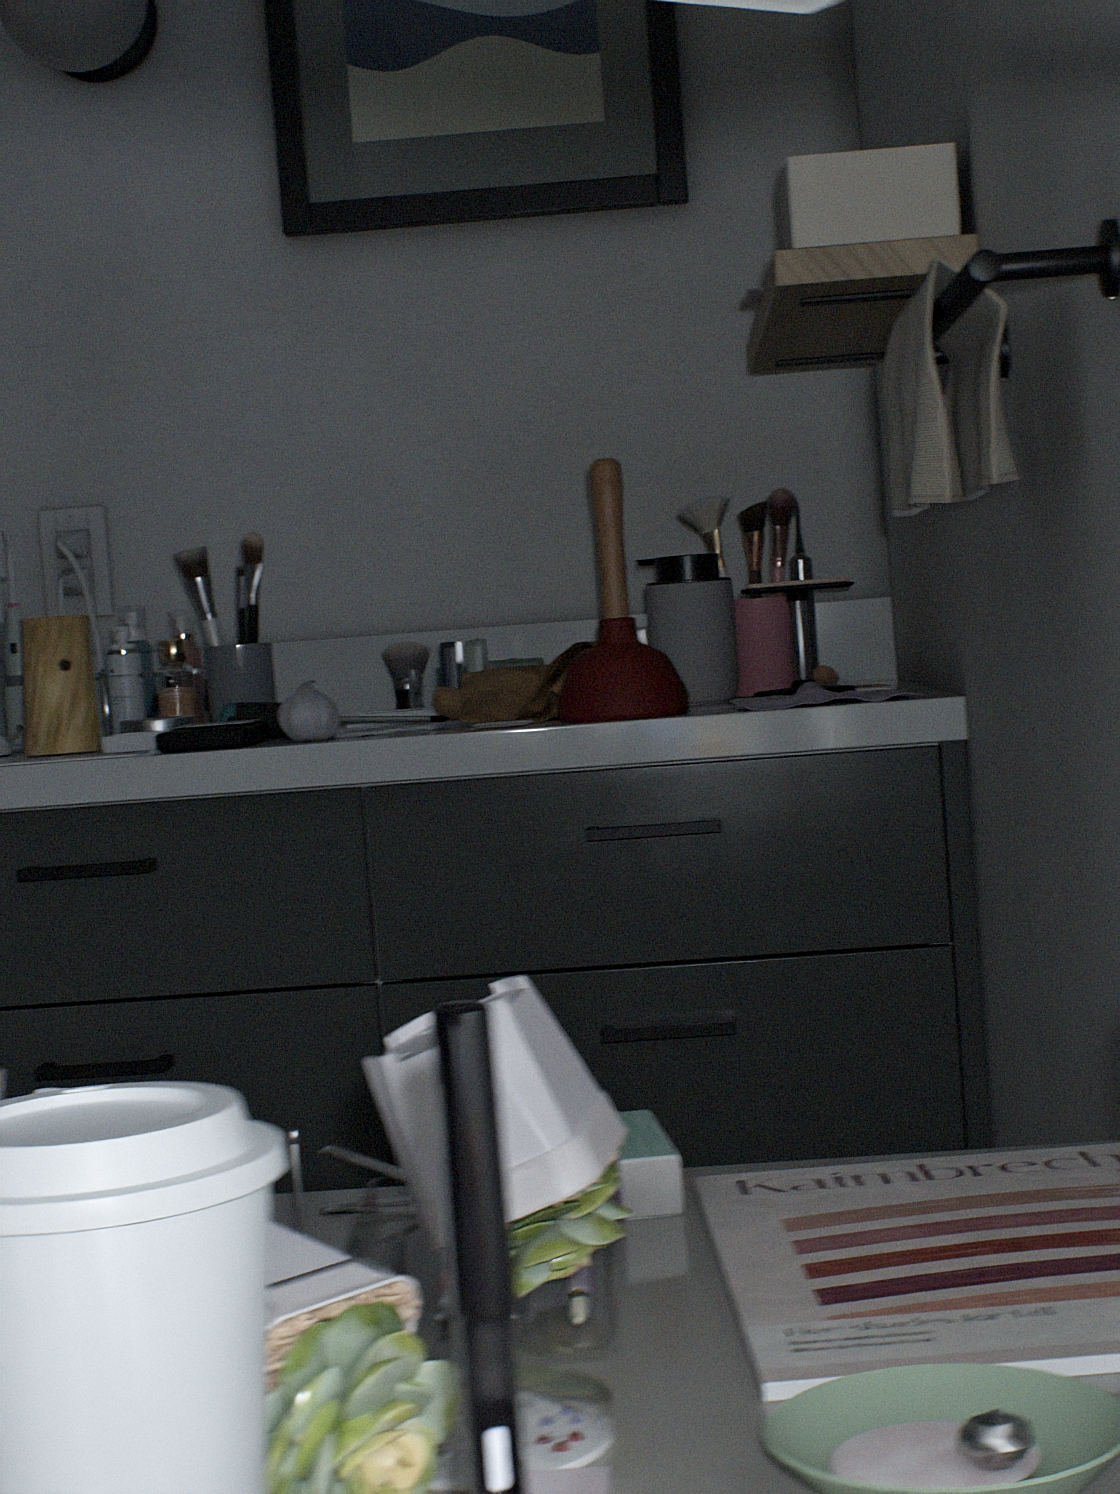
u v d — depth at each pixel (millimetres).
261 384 2441
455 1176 476
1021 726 1563
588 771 1892
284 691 2446
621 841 1894
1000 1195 911
